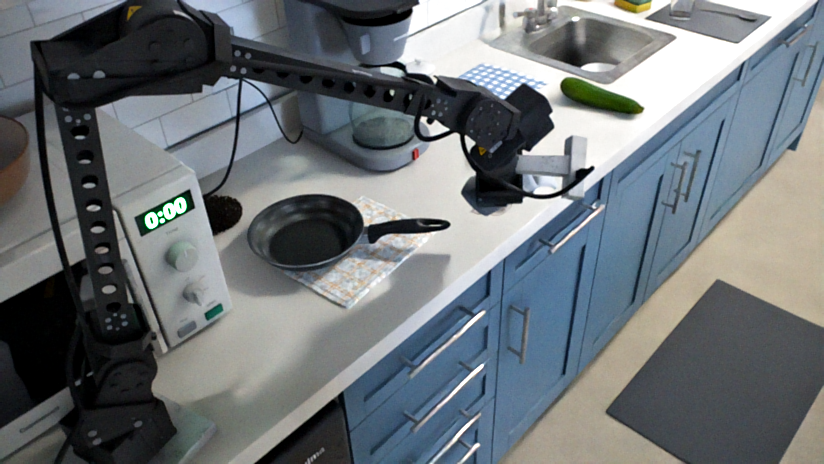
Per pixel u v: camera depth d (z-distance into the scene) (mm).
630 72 1732
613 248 1795
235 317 1103
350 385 1095
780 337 2212
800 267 2476
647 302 2362
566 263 1592
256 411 959
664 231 2051
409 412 1306
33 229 842
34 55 620
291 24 1346
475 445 1505
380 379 1174
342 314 1101
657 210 1916
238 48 675
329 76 708
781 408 2001
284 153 1483
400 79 817
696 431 1949
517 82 1707
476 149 934
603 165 1423
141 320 833
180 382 1003
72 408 944
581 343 1897
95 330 783
